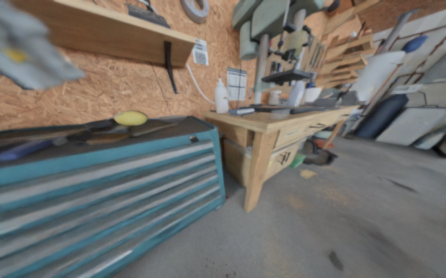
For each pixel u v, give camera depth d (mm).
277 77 436
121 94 462
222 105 489
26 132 329
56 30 261
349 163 1132
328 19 990
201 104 690
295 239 516
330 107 580
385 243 495
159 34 284
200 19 469
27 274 217
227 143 792
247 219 609
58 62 92
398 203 684
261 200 726
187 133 278
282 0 345
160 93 539
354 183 857
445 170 989
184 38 308
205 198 471
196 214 493
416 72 1429
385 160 1174
